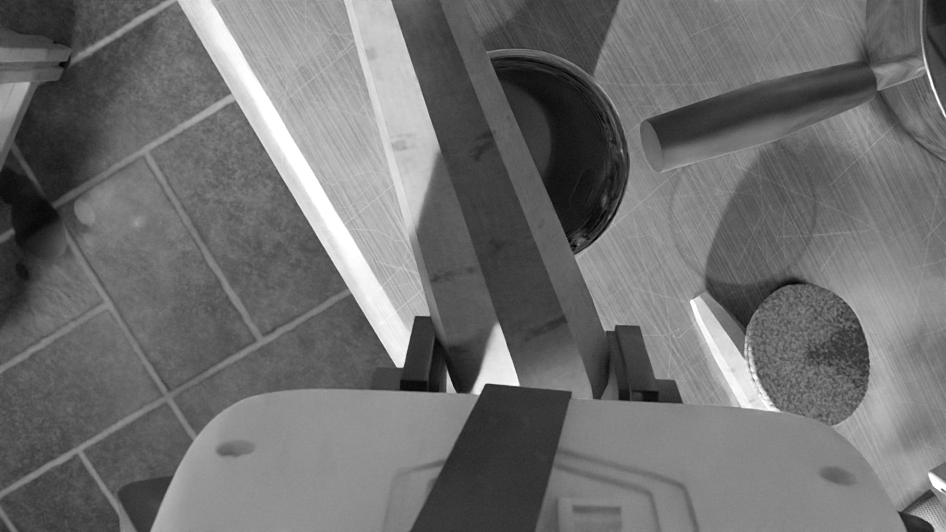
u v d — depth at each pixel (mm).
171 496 160
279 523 149
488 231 227
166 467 1508
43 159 1439
